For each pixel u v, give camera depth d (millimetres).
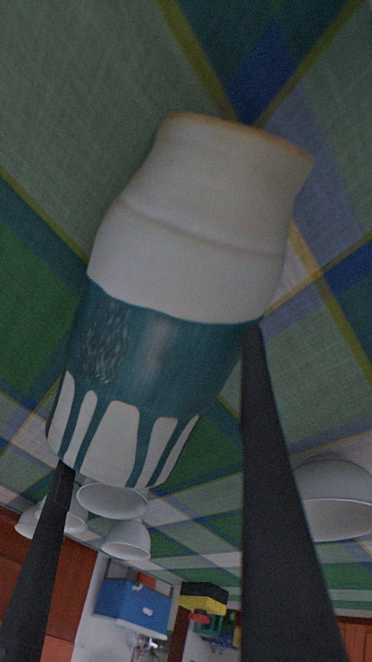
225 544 390
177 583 655
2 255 146
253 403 82
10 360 206
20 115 104
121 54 88
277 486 68
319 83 83
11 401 246
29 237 136
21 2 84
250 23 78
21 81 97
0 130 108
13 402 246
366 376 151
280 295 130
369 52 77
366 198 99
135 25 83
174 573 588
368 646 2538
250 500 72
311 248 114
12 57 93
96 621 3263
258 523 68
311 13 75
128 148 104
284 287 127
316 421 183
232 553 412
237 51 82
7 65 95
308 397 170
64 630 640
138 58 87
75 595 656
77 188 117
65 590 643
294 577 59
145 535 368
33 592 131
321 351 146
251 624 62
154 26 82
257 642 60
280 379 165
